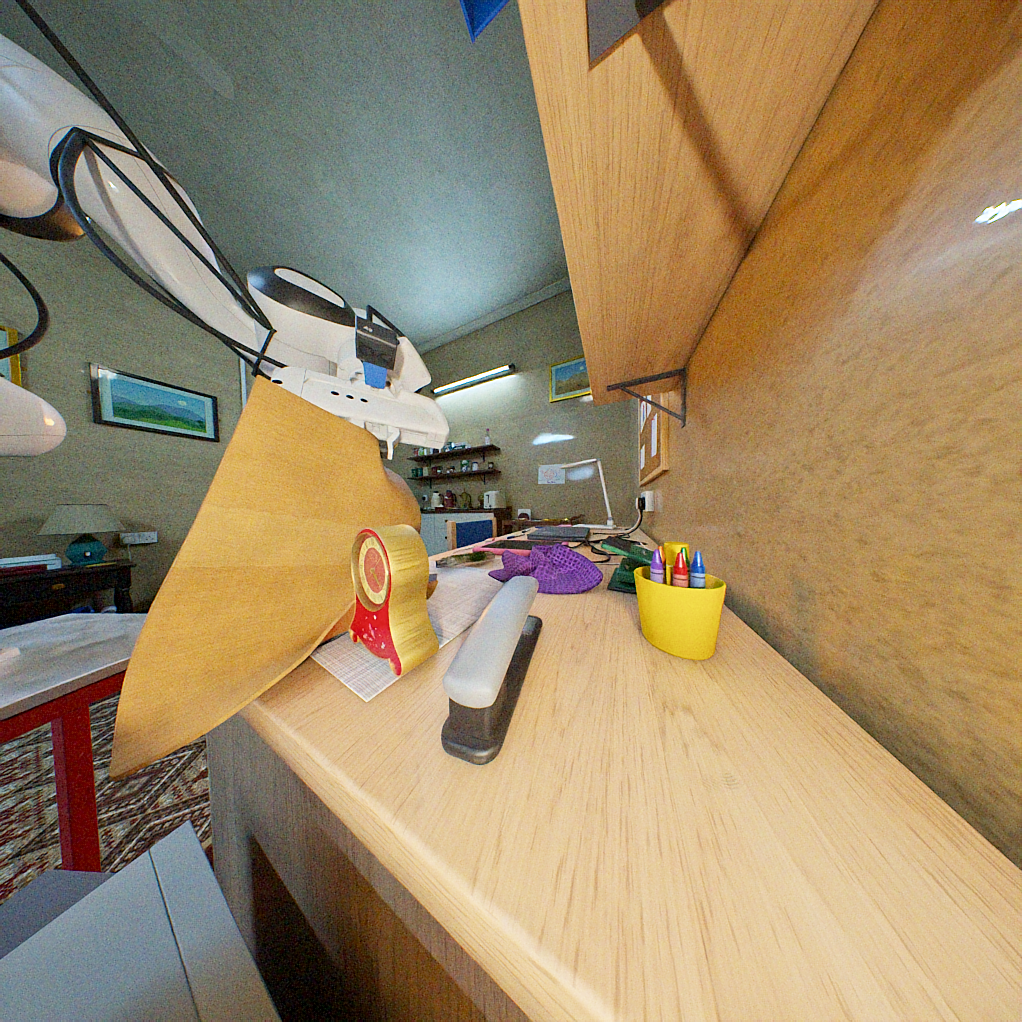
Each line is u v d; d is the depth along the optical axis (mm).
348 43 1057
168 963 127
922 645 119
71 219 310
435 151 1383
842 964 63
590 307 340
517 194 1580
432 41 1057
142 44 1050
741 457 283
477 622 161
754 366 256
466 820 94
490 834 90
